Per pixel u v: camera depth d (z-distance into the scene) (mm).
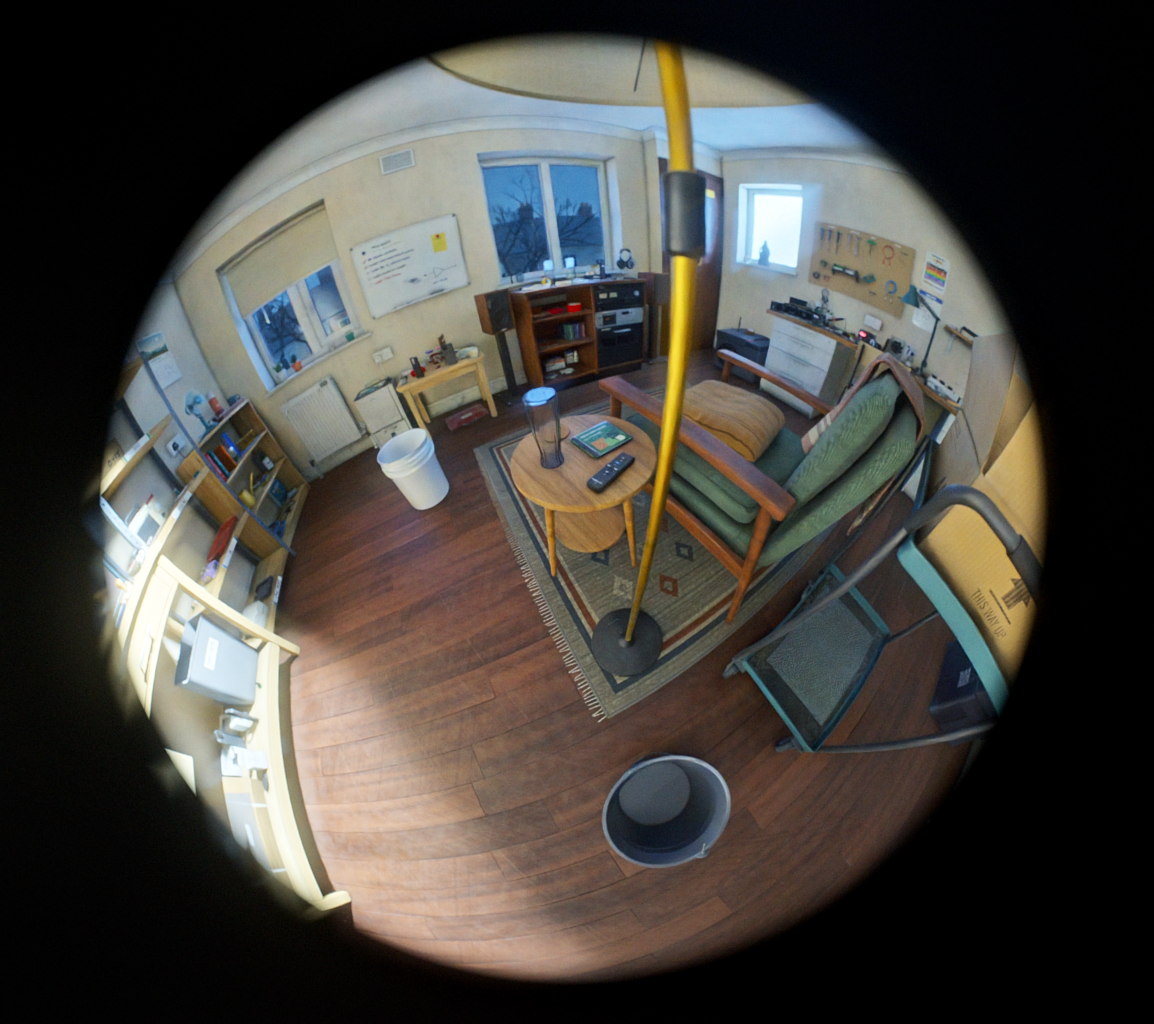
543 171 1232
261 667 619
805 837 283
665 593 998
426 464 1299
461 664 882
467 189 1079
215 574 616
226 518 902
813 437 585
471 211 1224
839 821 265
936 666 442
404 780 570
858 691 455
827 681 531
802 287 1512
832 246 1007
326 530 1430
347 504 1578
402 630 976
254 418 1188
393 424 1843
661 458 292
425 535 1317
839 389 1708
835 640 604
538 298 1919
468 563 1182
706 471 808
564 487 683
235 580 904
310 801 396
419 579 1143
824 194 720
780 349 1664
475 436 1890
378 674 842
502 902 277
